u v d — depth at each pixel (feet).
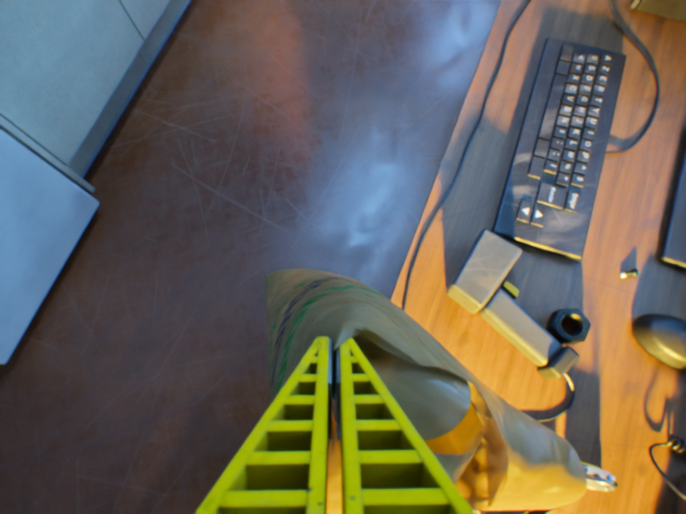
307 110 5.200
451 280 2.026
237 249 4.747
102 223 4.915
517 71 2.327
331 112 5.176
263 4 5.688
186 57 5.509
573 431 1.819
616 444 1.798
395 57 5.352
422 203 4.791
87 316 4.618
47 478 4.184
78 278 4.744
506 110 2.264
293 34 5.527
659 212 2.068
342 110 5.176
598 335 1.923
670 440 1.744
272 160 5.034
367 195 4.851
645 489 1.747
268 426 0.347
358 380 0.416
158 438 4.237
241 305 4.569
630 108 2.232
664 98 2.238
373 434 0.346
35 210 4.076
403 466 0.310
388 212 4.781
